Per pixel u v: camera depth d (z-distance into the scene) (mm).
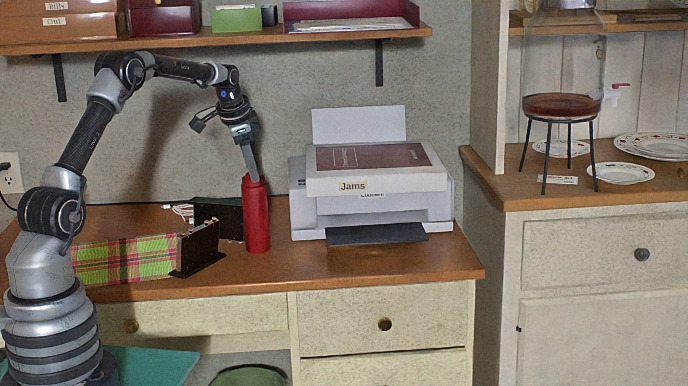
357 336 1652
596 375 1857
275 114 2034
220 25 1807
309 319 1629
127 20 1925
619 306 1800
